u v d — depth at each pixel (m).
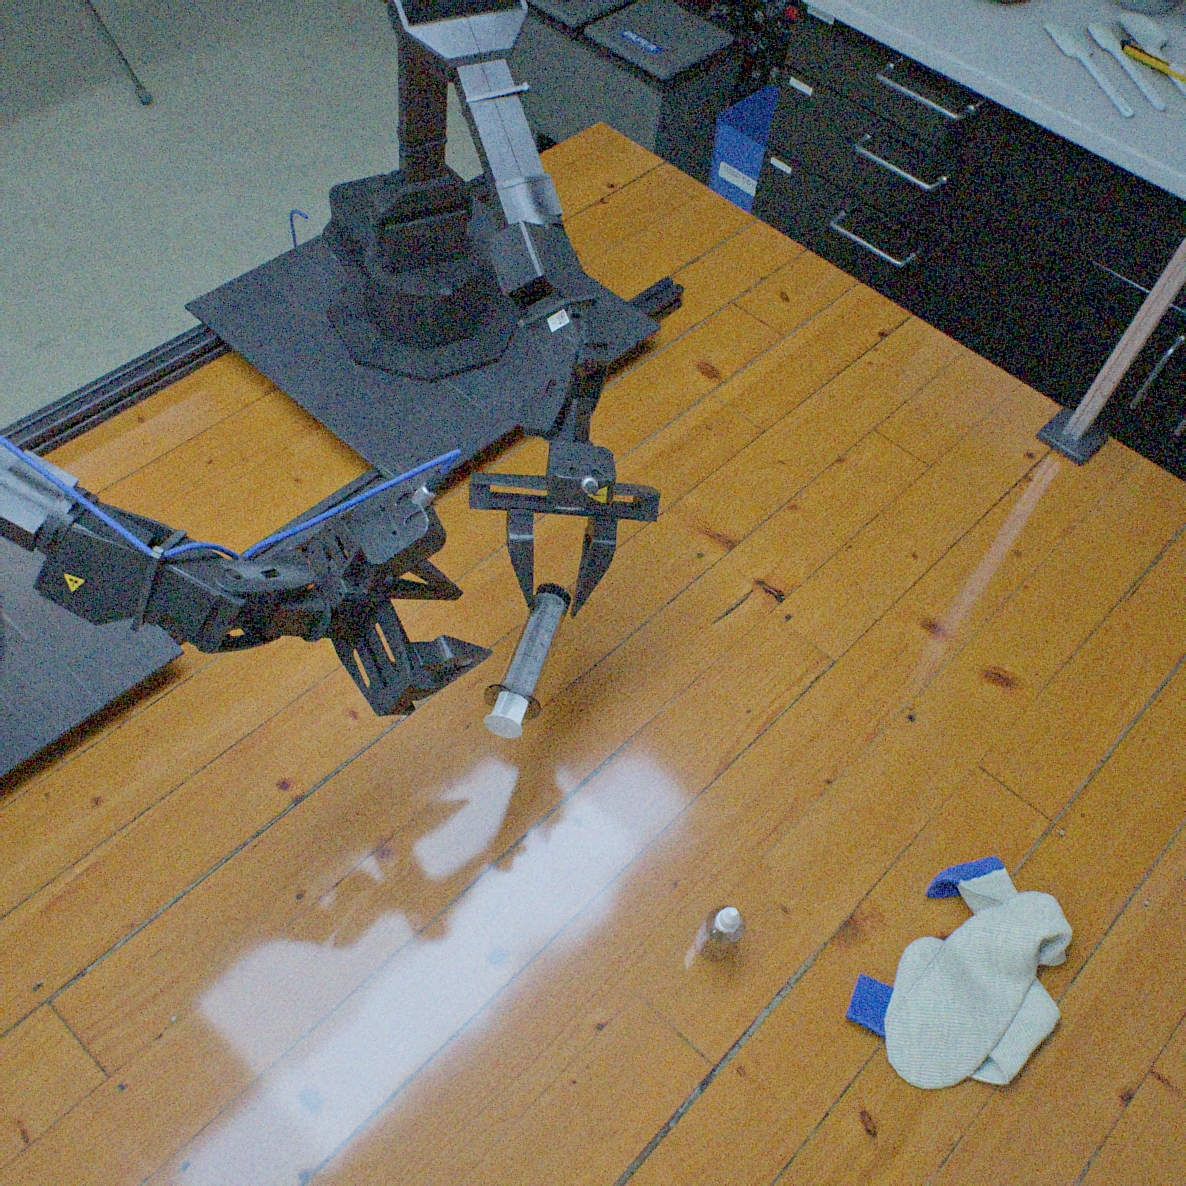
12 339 2.444
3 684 0.964
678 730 1.028
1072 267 1.830
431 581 0.830
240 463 1.167
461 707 1.025
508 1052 0.860
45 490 0.652
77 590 0.665
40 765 0.963
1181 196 1.615
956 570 1.157
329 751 0.991
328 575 0.725
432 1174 0.809
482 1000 0.880
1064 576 1.163
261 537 1.116
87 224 2.672
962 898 0.957
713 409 1.261
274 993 0.872
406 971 0.889
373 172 2.865
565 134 2.768
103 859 0.921
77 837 0.930
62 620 1.004
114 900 0.903
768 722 1.040
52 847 0.924
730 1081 0.860
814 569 1.144
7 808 0.940
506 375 1.216
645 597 1.109
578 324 0.847
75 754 0.971
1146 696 1.087
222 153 2.863
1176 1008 0.917
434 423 1.169
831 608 1.118
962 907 0.953
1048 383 1.992
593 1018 0.879
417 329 1.194
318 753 0.989
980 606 1.133
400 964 0.891
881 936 0.933
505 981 0.890
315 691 1.023
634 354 1.302
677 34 2.517
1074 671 1.097
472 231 1.348
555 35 2.577
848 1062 0.874
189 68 3.061
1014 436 1.272
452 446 1.153
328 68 3.110
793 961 0.916
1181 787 1.033
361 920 0.909
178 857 0.927
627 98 2.540
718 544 1.153
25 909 0.894
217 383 1.228
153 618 0.671
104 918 0.895
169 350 1.213
